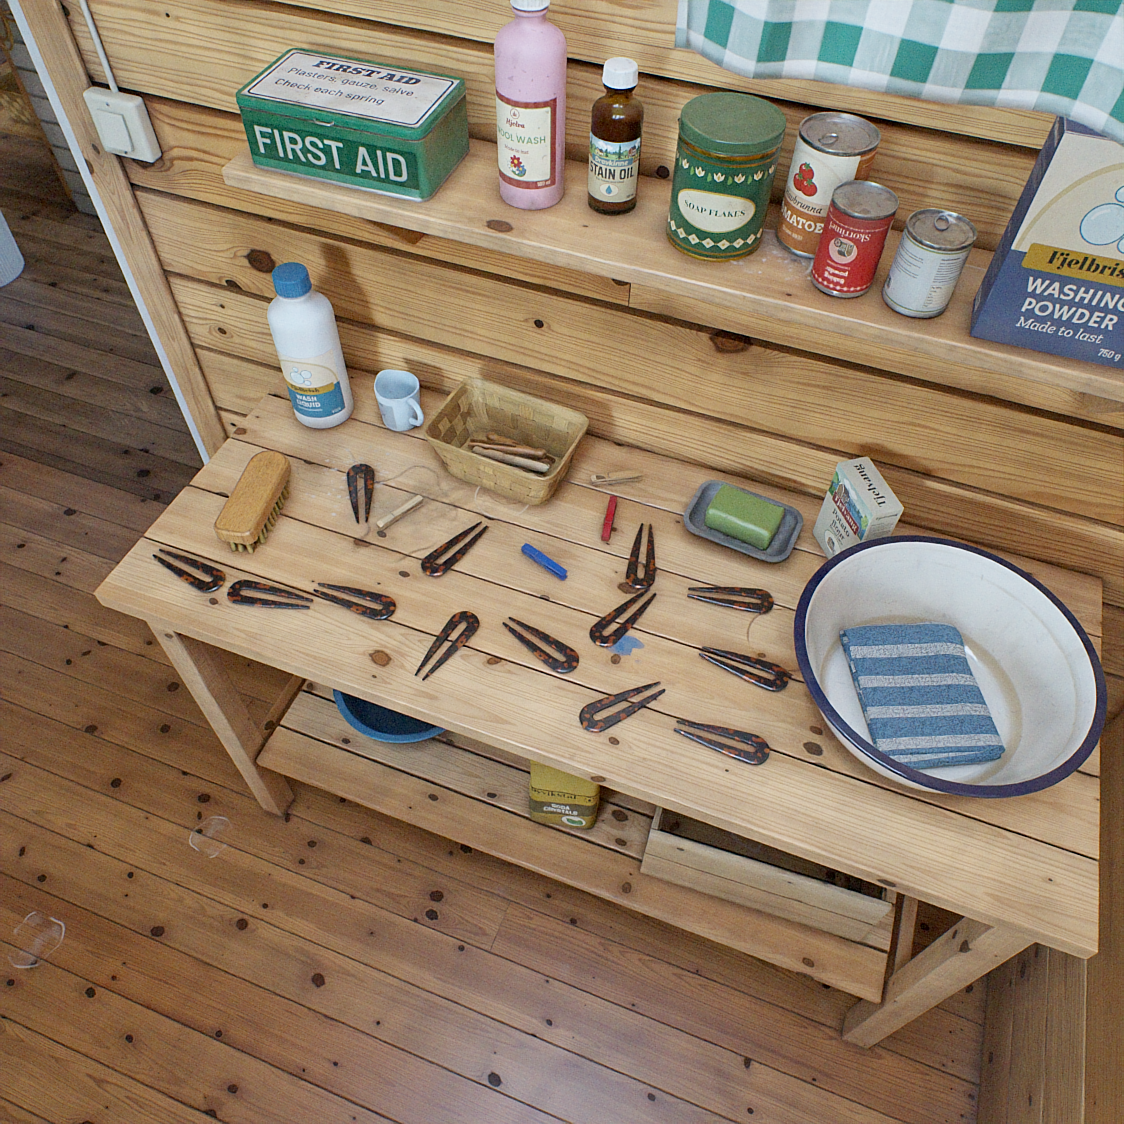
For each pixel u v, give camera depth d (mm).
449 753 1524
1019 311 792
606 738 1019
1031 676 1040
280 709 1587
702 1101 1427
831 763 1007
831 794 984
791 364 1104
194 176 1220
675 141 947
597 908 1606
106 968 1525
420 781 1492
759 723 1035
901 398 1084
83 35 1113
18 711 1815
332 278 1270
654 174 982
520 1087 1433
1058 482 1094
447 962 1544
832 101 862
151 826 1677
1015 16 447
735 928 1360
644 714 1039
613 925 1589
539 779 1345
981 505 1162
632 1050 1469
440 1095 1423
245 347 1453
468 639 1093
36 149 3141
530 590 1143
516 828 1447
